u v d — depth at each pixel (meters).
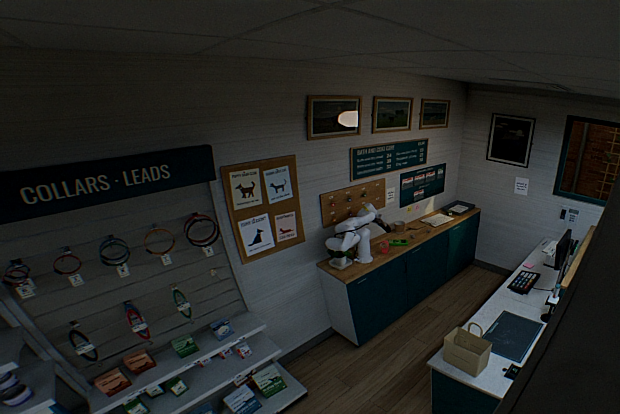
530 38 0.720
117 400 0.682
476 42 0.852
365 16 0.577
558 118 2.908
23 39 0.369
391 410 1.662
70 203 0.616
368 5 0.497
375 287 2.182
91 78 0.637
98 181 0.697
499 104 3.141
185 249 1.125
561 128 2.922
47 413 0.481
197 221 1.094
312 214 1.909
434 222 3.030
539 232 3.319
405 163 2.667
